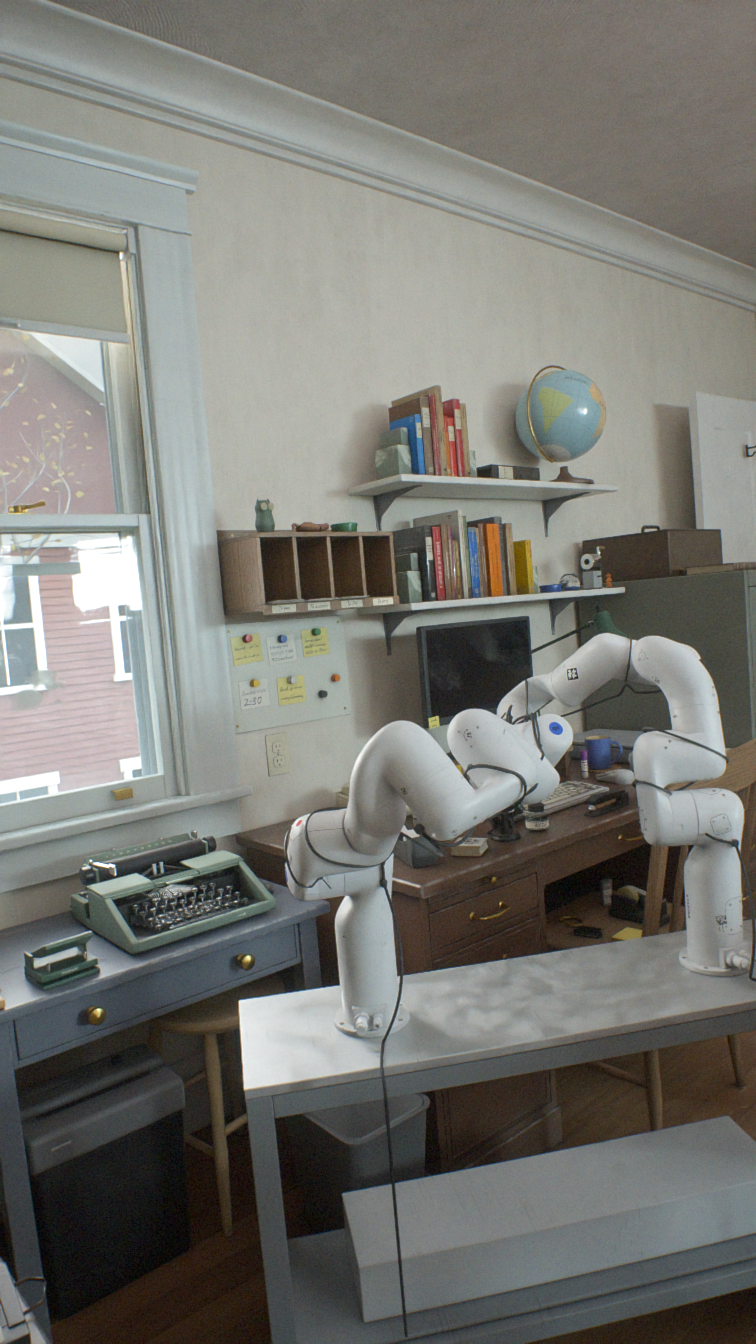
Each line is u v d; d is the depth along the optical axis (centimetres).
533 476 271.6
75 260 202.4
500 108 241.6
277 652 236.7
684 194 303.9
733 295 388.4
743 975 147.2
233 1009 185.6
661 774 150.1
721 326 387.0
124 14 190.6
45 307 198.1
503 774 118.0
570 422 275.6
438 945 178.0
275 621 236.4
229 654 227.4
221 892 187.3
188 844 198.6
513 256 298.2
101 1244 164.1
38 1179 156.0
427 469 242.2
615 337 335.8
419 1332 133.6
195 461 219.9
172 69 208.4
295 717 240.7
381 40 207.7
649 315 350.6
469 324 284.5
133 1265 168.6
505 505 295.7
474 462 258.5
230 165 227.4
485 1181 153.9
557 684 172.2
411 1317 136.7
